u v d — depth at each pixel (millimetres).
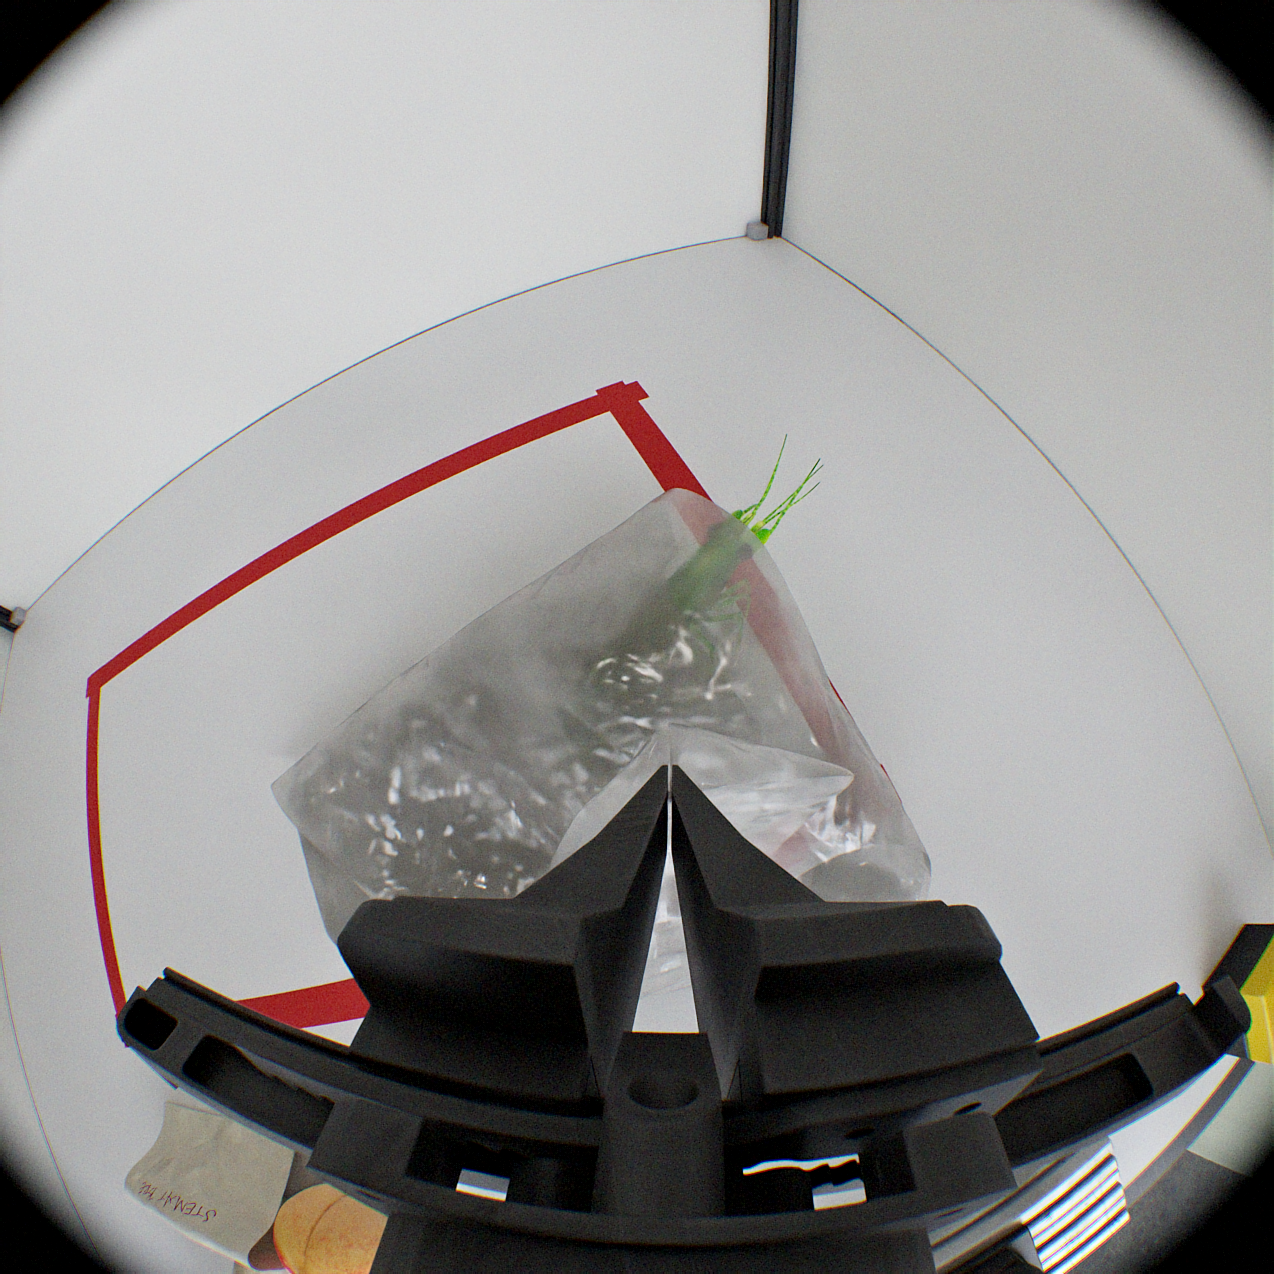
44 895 227
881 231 335
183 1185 104
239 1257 77
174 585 339
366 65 191
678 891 100
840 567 282
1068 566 267
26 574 346
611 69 261
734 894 67
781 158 369
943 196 256
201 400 360
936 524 288
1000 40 121
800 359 361
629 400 353
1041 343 258
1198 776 196
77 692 309
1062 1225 82
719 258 442
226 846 245
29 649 347
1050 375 265
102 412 296
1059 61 103
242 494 371
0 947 200
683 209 415
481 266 399
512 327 415
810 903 61
